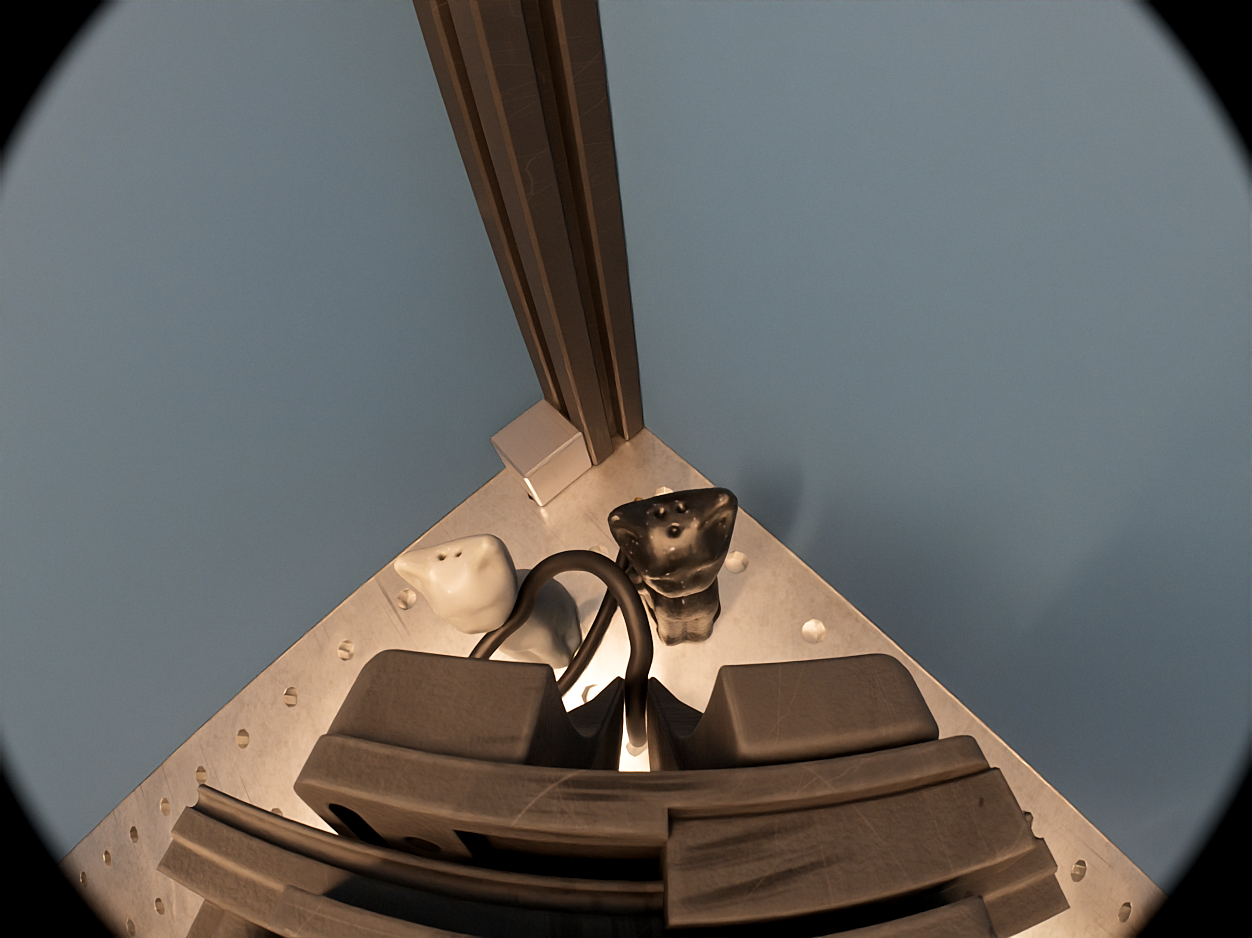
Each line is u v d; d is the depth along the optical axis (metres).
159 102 0.062
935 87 0.058
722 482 0.247
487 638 0.155
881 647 0.202
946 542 0.134
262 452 0.152
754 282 0.134
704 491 0.135
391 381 0.180
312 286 0.131
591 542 0.248
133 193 0.071
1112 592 0.084
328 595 0.227
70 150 0.051
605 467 0.271
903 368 0.110
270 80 0.080
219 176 0.087
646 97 0.111
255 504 0.161
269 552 0.180
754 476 0.215
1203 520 0.055
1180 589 0.064
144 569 0.130
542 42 0.101
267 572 0.185
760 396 0.172
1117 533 0.077
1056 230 0.058
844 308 0.114
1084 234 0.054
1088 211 0.051
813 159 0.090
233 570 0.168
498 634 0.156
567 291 0.167
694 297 0.163
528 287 0.183
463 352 0.200
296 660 0.221
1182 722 0.071
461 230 0.159
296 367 0.144
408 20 0.093
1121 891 0.101
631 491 0.261
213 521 0.148
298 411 0.155
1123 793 0.103
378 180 0.124
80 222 0.063
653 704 0.105
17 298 0.057
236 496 0.152
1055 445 0.083
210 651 0.178
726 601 0.224
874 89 0.067
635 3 0.088
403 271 0.153
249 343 0.125
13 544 0.079
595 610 0.228
